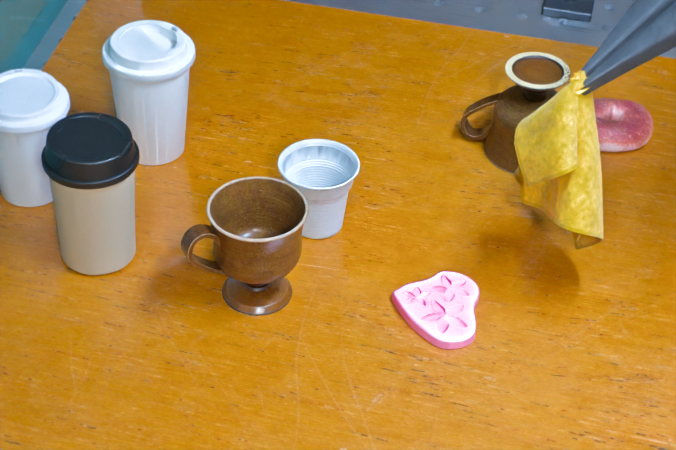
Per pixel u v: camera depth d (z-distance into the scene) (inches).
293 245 57.64
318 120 69.11
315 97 70.44
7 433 54.44
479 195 65.46
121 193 58.62
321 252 62.34
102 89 70.34
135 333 58.45
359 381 56.95
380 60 72.88
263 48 73.31
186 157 66.75
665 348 58.83
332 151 62.98
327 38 74.14
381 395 56.46
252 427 55.05
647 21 55.34
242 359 57.61
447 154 67.54
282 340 58.44
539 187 59.22
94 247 59.73
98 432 54.62
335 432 55.01
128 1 76.02
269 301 59.56
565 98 55.75
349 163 62.57
